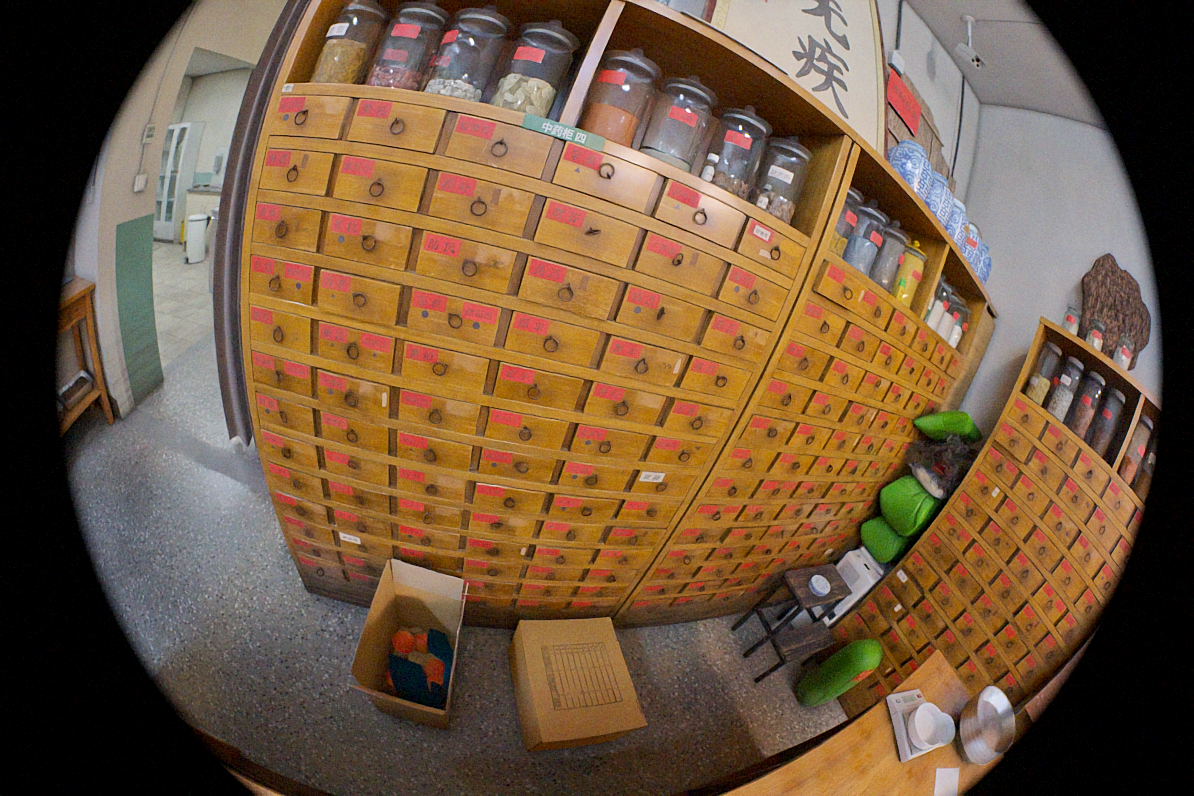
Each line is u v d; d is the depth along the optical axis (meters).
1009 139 0.916
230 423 1.229
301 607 0.858
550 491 0.902
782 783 0.276
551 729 0.697
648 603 1.271
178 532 0.685
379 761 0.509
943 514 1.032
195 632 0.441
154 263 2.003
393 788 0.439
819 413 1.009
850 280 0.801
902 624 1.003
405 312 0.651
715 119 0.954
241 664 0.498
